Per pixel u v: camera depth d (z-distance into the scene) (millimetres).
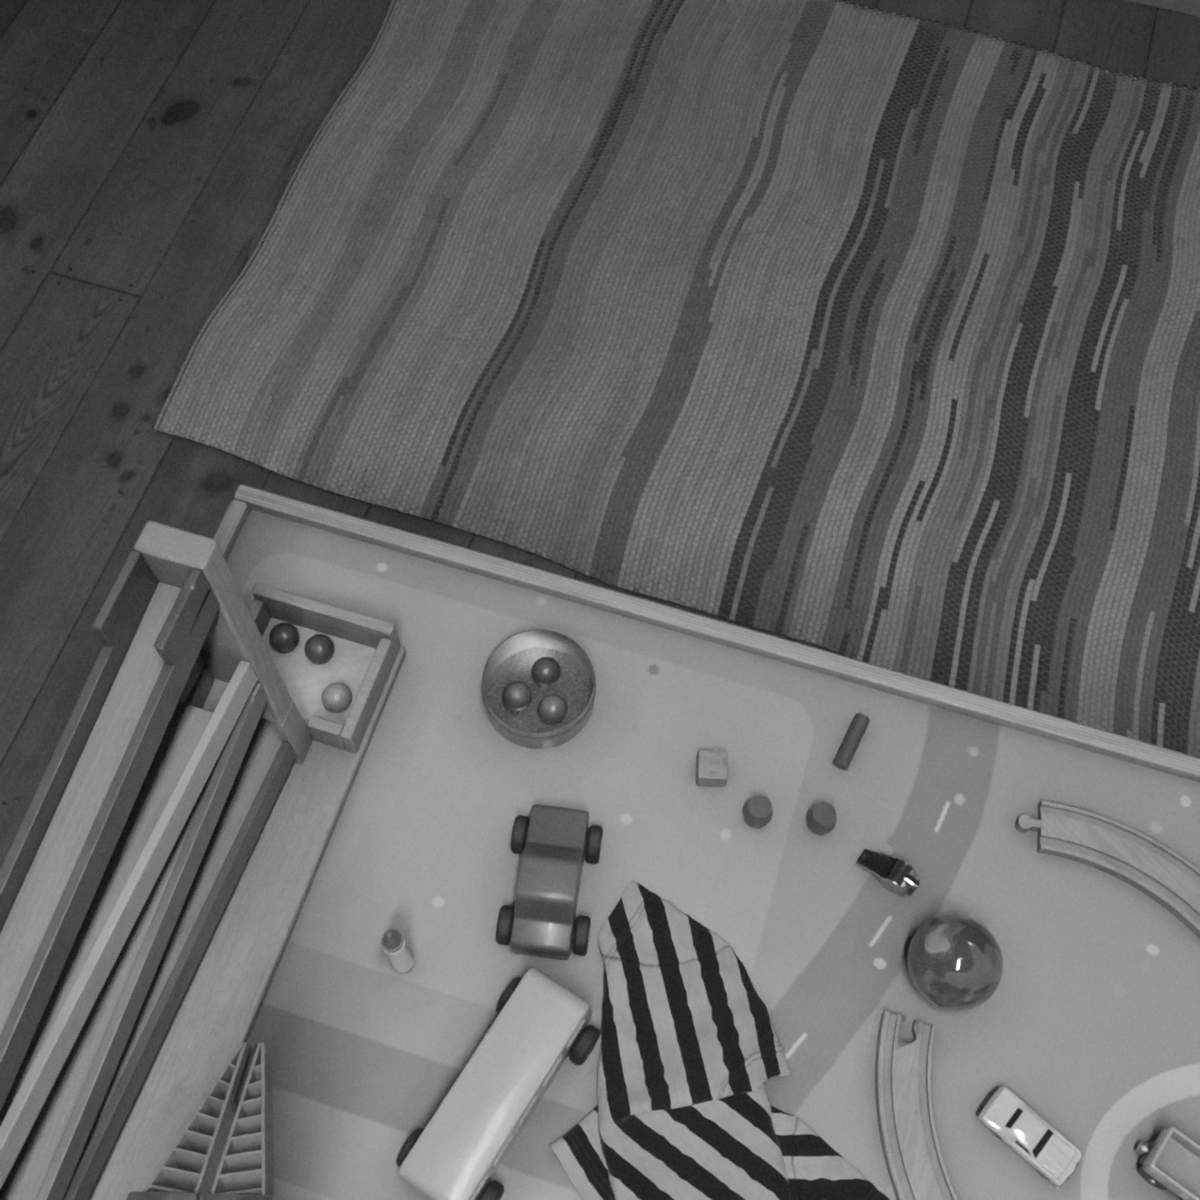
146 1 2336
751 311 2056
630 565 1867
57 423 1971
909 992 1125
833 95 2244
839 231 2122
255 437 1952
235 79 2260
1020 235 2121
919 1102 1080
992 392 1996
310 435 1954
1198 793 1199
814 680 1243
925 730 1223
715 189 2157
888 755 1212
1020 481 1931
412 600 1276
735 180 2165
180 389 1987
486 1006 1118
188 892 1094
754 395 1991
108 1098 1012
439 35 2293
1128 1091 1092
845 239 2116
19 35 2301
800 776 1204
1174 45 2303
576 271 2087
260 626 1226
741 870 1168
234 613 950
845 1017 1116
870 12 2320
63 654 1817
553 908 1102
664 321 2047
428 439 1953
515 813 1188
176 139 2204
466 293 2068
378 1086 1091
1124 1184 1063
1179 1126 1081
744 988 1122
